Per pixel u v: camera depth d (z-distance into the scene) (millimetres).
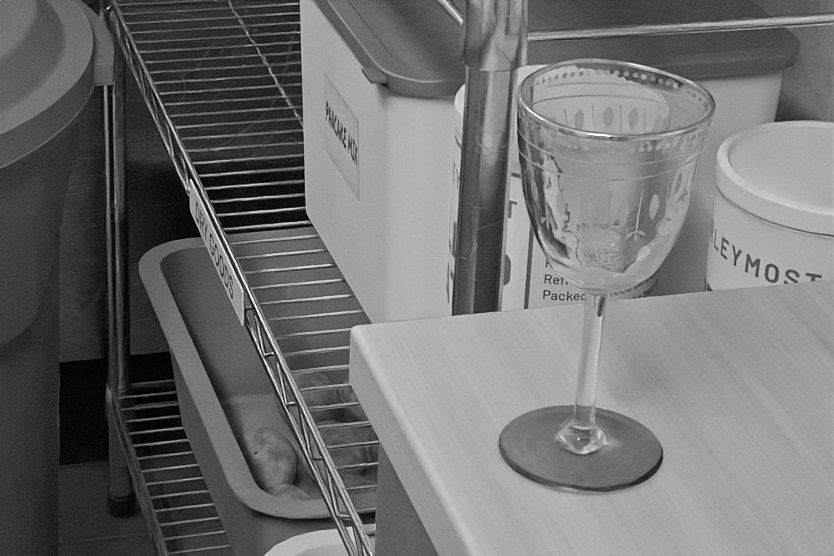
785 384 921
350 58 1496
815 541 816
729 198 1212
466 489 837
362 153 1498
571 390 908
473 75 1012
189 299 2289
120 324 2326
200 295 2293
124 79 2208
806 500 841
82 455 2544
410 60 1419
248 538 1963
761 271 1206
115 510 2429
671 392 911
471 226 1045
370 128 1469
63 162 1711
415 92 1389
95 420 2615
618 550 805
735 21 1043
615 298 1287
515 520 820
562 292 1275
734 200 1207
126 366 2353
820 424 893
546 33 1018
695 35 1483
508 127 1025
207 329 2309
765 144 1256
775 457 868
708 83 1454
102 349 2435
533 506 829
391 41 1447
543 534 812
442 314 1481
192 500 2470
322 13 1555
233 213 1698
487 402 896
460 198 1045
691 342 950
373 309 1526
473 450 863
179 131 2343
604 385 913
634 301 982
